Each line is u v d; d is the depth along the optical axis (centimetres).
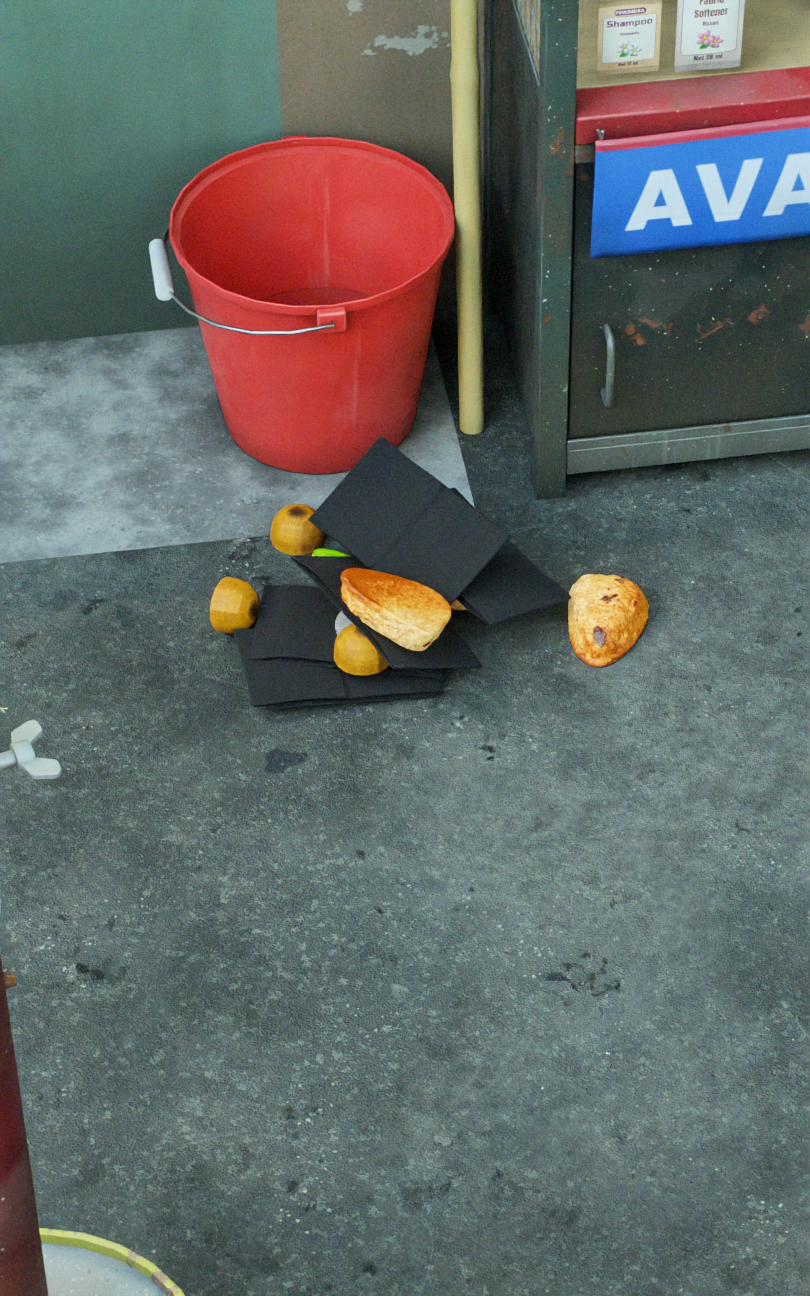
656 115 306.9
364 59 339.2
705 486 339.0
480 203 330.1
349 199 343.7
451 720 314.9
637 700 316.6
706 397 332.4
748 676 318.7
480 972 292.1
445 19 337.3
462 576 317.0
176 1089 283.1
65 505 338.2
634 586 323.1
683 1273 268.8
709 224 313.8
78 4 330.1
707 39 306.9
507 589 320.2
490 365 353.8
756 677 318.6
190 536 334.5
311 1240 271.6
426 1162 277.1
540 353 324.7
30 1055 286.1
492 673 319.5
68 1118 281.1
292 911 297.6
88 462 343.0
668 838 303.4
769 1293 267.3
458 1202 274.1
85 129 340.1
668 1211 273.2
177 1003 290.1
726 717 314.7
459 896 298.6
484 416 347.7
